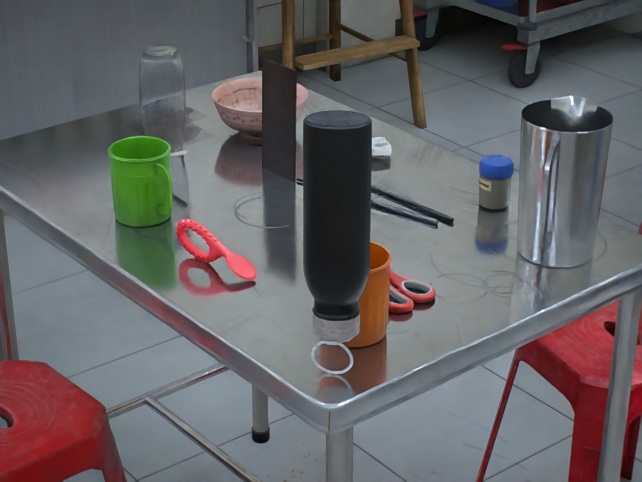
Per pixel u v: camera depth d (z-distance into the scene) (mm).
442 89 4471
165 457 2667
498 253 1804
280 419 2788
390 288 1696
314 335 1616
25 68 3460
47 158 2076
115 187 1853
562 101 1782
